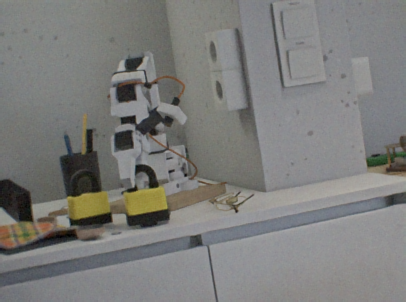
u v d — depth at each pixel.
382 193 1.766
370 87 1.970
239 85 1.889
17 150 2.213
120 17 2.272
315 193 1.785
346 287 1.752
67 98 2.243
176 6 2.224
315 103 1.916
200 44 2.110
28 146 2.220
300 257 1.724
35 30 2.215
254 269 1.699
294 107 1.903
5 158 2.206
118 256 1.676
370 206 1.812
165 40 2.306
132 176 1.668
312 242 1.730
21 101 2.212
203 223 1.669
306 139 1.913
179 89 2.311
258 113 1.882
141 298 1.642
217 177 2.157
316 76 1.904
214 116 2.105
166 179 1.890
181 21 2.208
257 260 1.700
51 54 2.228
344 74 1.932
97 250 1.617
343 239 1.747
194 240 1.715
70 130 2.248
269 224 1.755
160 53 2.304
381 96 2.476
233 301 1.690
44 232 1.672
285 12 1.872
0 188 2.186
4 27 2.194
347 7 2.440
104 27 2.262
